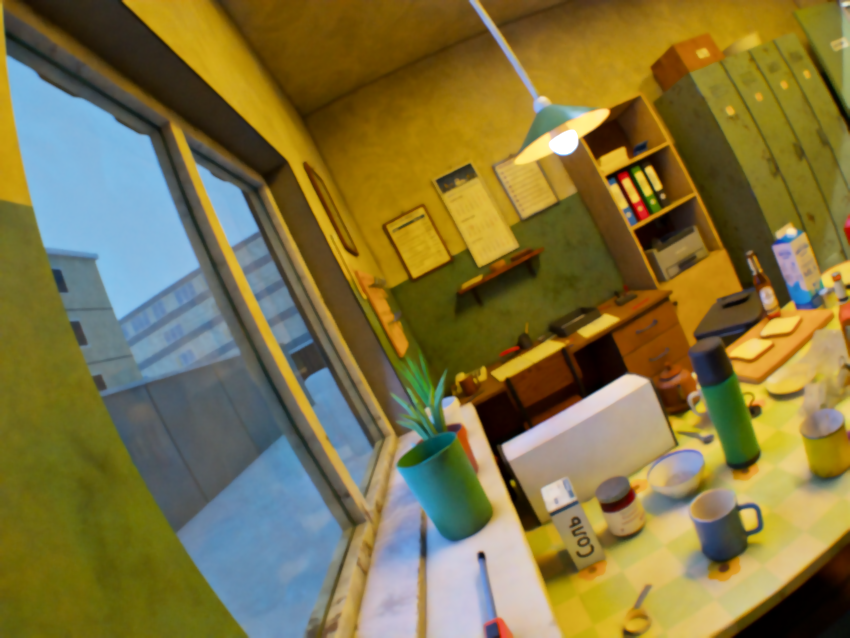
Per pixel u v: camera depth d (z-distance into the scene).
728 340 1.575
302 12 1.884
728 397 0.704
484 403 2.880
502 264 2.795
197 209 0.800
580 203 2.927
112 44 0.571
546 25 2.918
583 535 0.714
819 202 2.411
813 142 2.409
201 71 0.812
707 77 2.404
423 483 0.659
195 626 0.196
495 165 2.902
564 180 2.926
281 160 1.393
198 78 0.795
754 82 2.405
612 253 2.894
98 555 0.166
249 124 1.098
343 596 0.562
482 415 2.880
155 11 0.648
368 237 2.924
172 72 0.731
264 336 0.805
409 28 2.474
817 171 2.410
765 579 0.460
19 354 0.177
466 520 0.660
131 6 0.534
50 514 0.152
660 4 2.919
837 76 2.447
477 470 0.890
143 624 0.165
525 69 2.920
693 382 1.057
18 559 0.123
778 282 2.523
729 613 0.447
